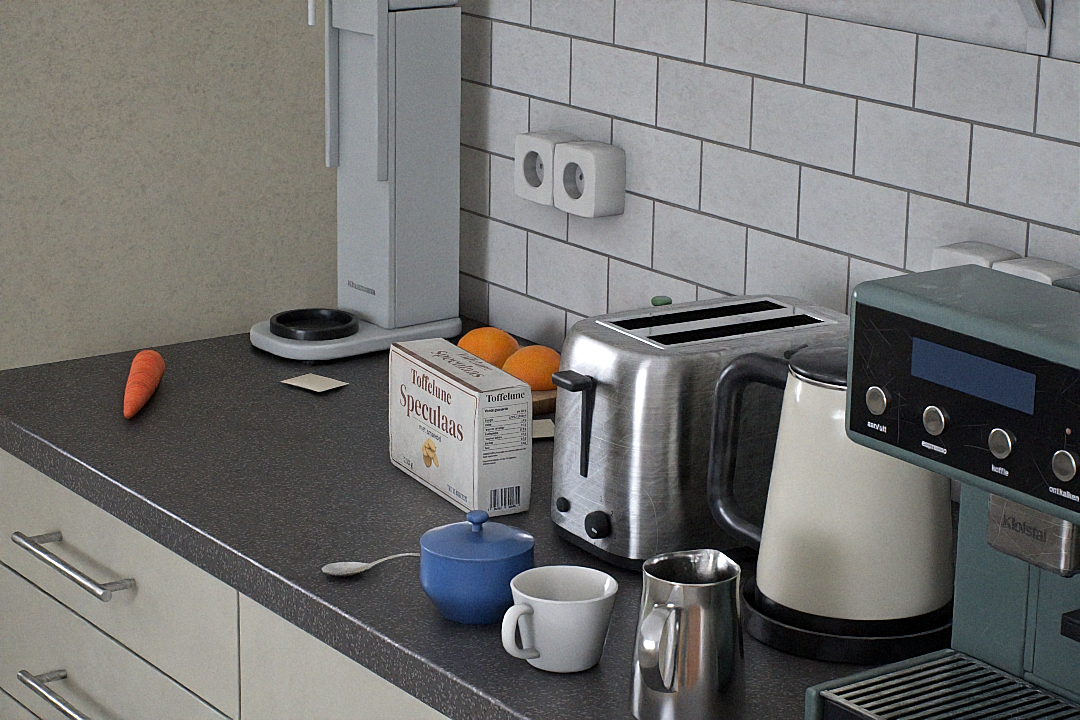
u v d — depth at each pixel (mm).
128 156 2932
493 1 2860
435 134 2828
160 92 2937
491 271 2939
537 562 2191
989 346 1637
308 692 2201
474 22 2896
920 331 1687
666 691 1827
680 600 1833
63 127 2877
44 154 2871
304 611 2123
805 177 2472
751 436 2167
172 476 2403
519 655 1932
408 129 2803
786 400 2006
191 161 2981
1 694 2770
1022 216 2246
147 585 2433
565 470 2214
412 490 2374
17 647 2715
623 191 2709
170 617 2402
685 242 2639
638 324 2237
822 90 2435
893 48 2348
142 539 2427
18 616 2701
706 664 1841
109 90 2900
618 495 2150
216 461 2449
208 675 2353
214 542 2239
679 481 2142
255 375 2741
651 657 1801
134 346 2992
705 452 2146
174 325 3016
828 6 2422
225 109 2991
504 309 2928
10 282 2882
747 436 2164
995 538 1694
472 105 2923
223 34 2968
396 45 2770
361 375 2748
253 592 2193
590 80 2733
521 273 2890
